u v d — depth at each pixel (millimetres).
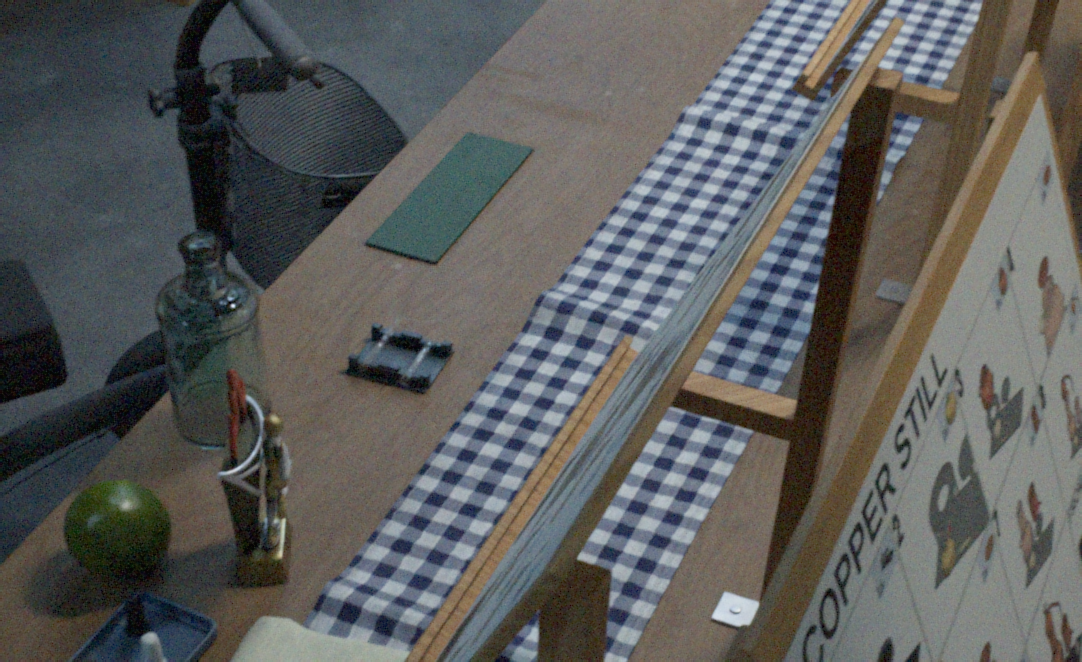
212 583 1233
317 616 1208
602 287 1511
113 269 2899
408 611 1205
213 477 1316
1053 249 892
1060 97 1782
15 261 2049
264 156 1928
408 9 3614
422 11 3609
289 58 1732
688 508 1304
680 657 1193
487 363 1429
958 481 751
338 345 1441
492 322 1471
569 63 1807
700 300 827
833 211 957
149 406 2191
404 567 1249
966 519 760
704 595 1238
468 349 1442
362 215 1586
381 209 1594
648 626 1214
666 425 1375
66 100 3303
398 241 1550
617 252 1551
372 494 1307
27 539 1261
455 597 946
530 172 1648
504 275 1522
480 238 1564
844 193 946
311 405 1383
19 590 1223
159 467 1323
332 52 3469
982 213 791
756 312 1490
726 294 714
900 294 1512
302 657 1168
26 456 2146
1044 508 868
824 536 621
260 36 1778
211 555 1254
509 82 1774
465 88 1762
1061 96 1783
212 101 1970
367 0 3639
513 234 1570
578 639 629
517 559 823
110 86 3346
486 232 1571
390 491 1310
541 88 1767
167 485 1308
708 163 1667
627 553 1266
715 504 1309
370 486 1314
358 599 1210
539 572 622
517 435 1361
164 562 1247
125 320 2796
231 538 1268
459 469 1329
